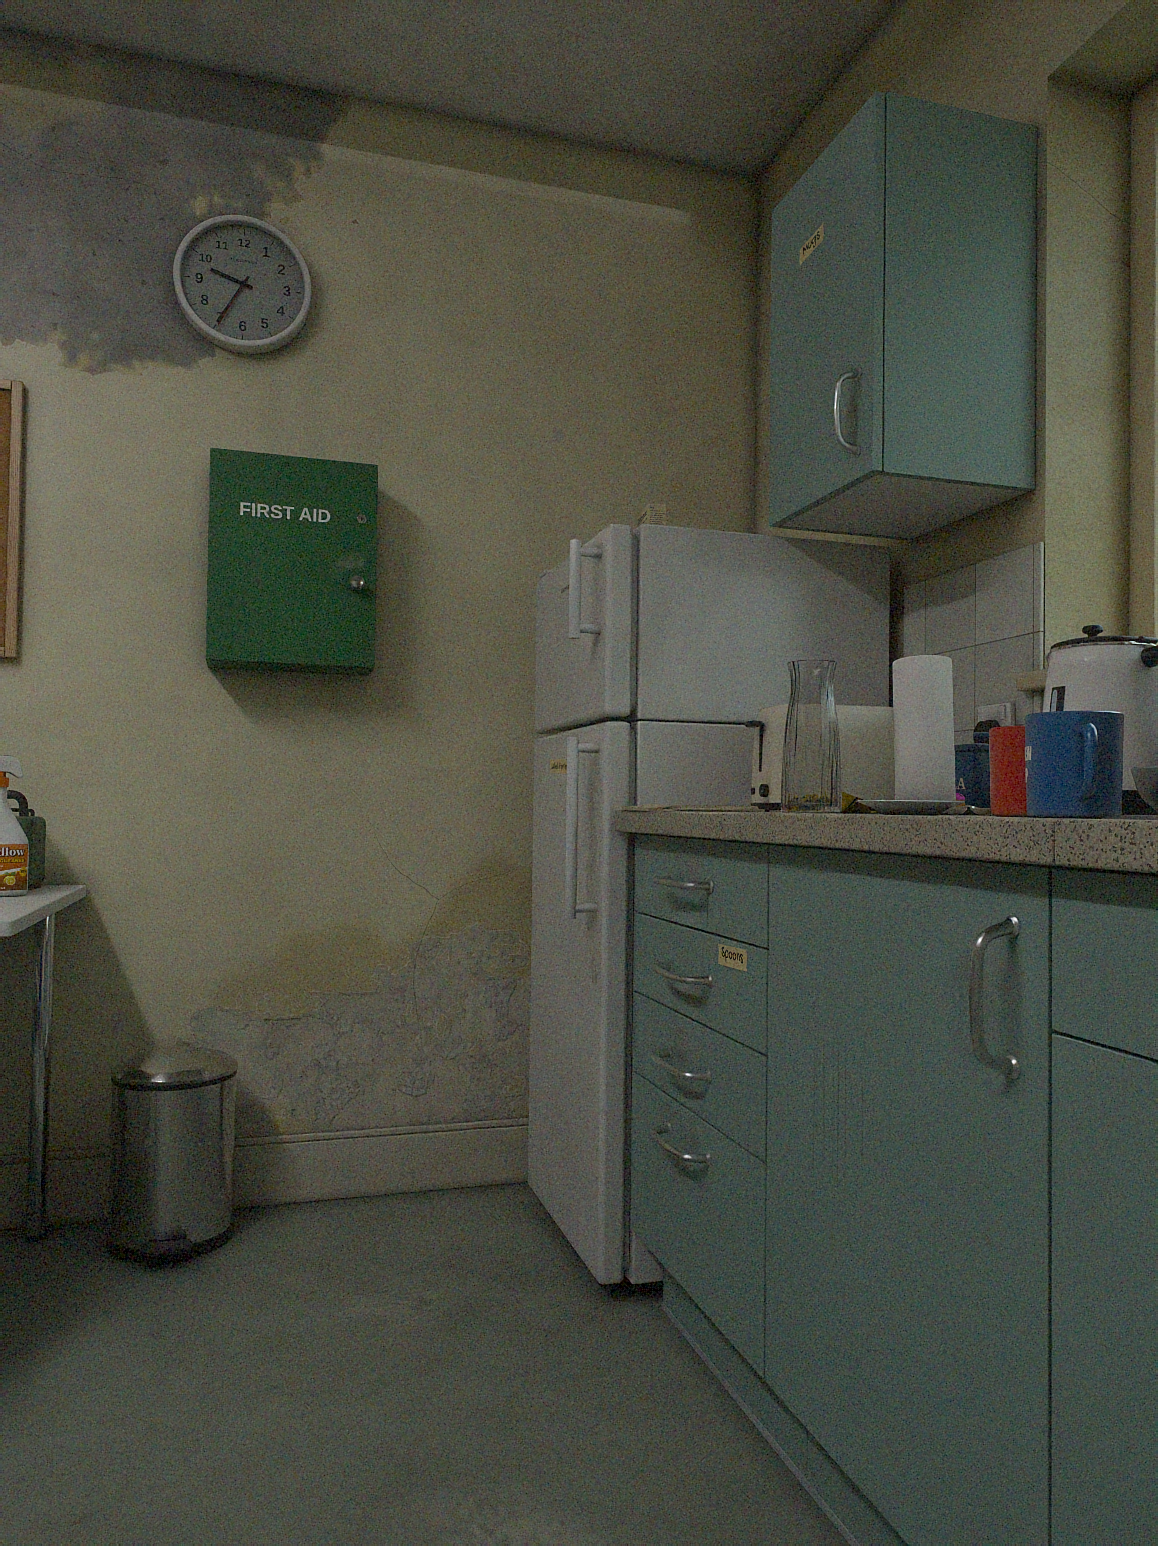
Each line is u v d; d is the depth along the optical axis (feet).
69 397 7.806
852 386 5.875
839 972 4.180
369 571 7.904
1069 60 5.811
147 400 7.958
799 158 8.699
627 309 9.059
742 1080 4.987
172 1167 7.047
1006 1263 3.229
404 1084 8.394
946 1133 3.519
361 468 7.902
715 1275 5.232
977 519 6.435
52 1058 7.685
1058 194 5.945
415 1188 8.344
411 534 8.498
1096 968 2.907
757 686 6.824
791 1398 4.481
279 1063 8.129
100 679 7.827
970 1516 3.368
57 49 7.833
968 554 6.510
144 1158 7.027
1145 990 2.747
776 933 4.691
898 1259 3.764
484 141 8.733
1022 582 5.994
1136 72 5.899
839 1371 4.124
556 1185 7.372
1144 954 2.752
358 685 8.355
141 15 7.599
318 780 8.254
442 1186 8.404
